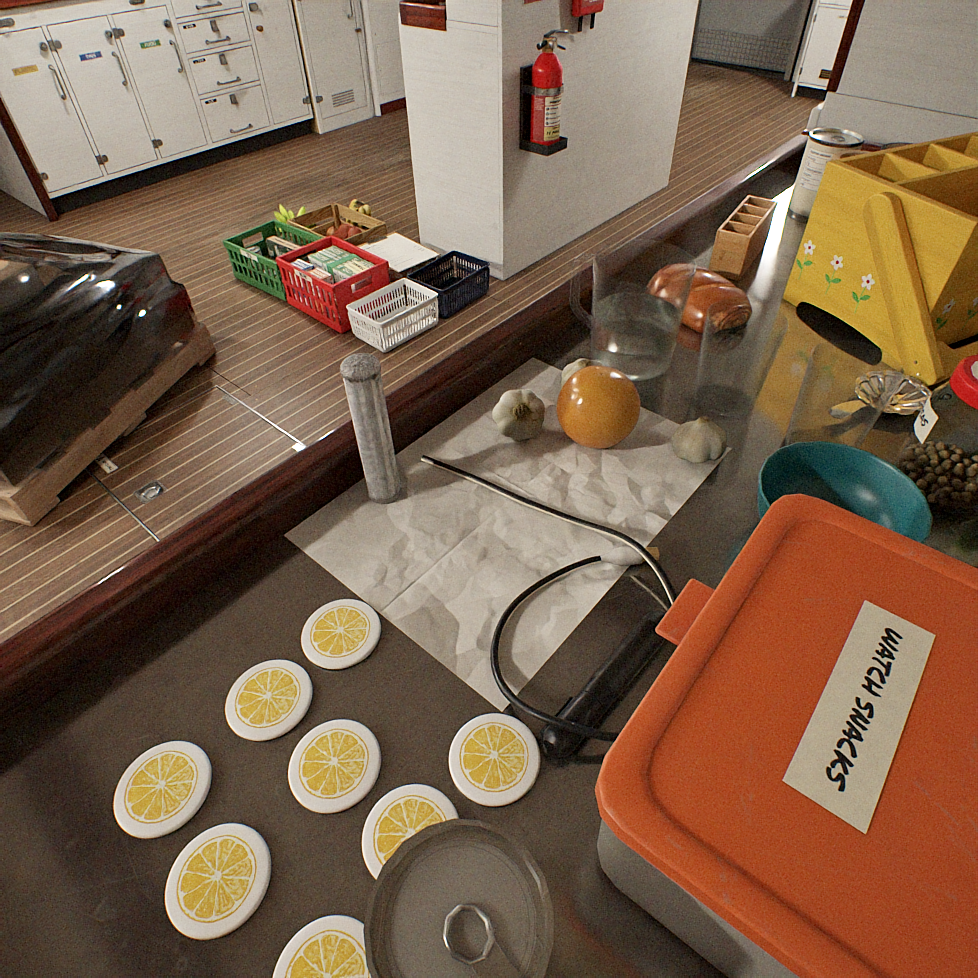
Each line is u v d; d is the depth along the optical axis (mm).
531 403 590
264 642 455
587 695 403
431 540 520
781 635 326
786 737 289
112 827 368
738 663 316
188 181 3591
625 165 3011
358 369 454
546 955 234
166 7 3192
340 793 376
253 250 2679
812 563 359
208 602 480
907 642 322
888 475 498
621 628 459
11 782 387
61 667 421
